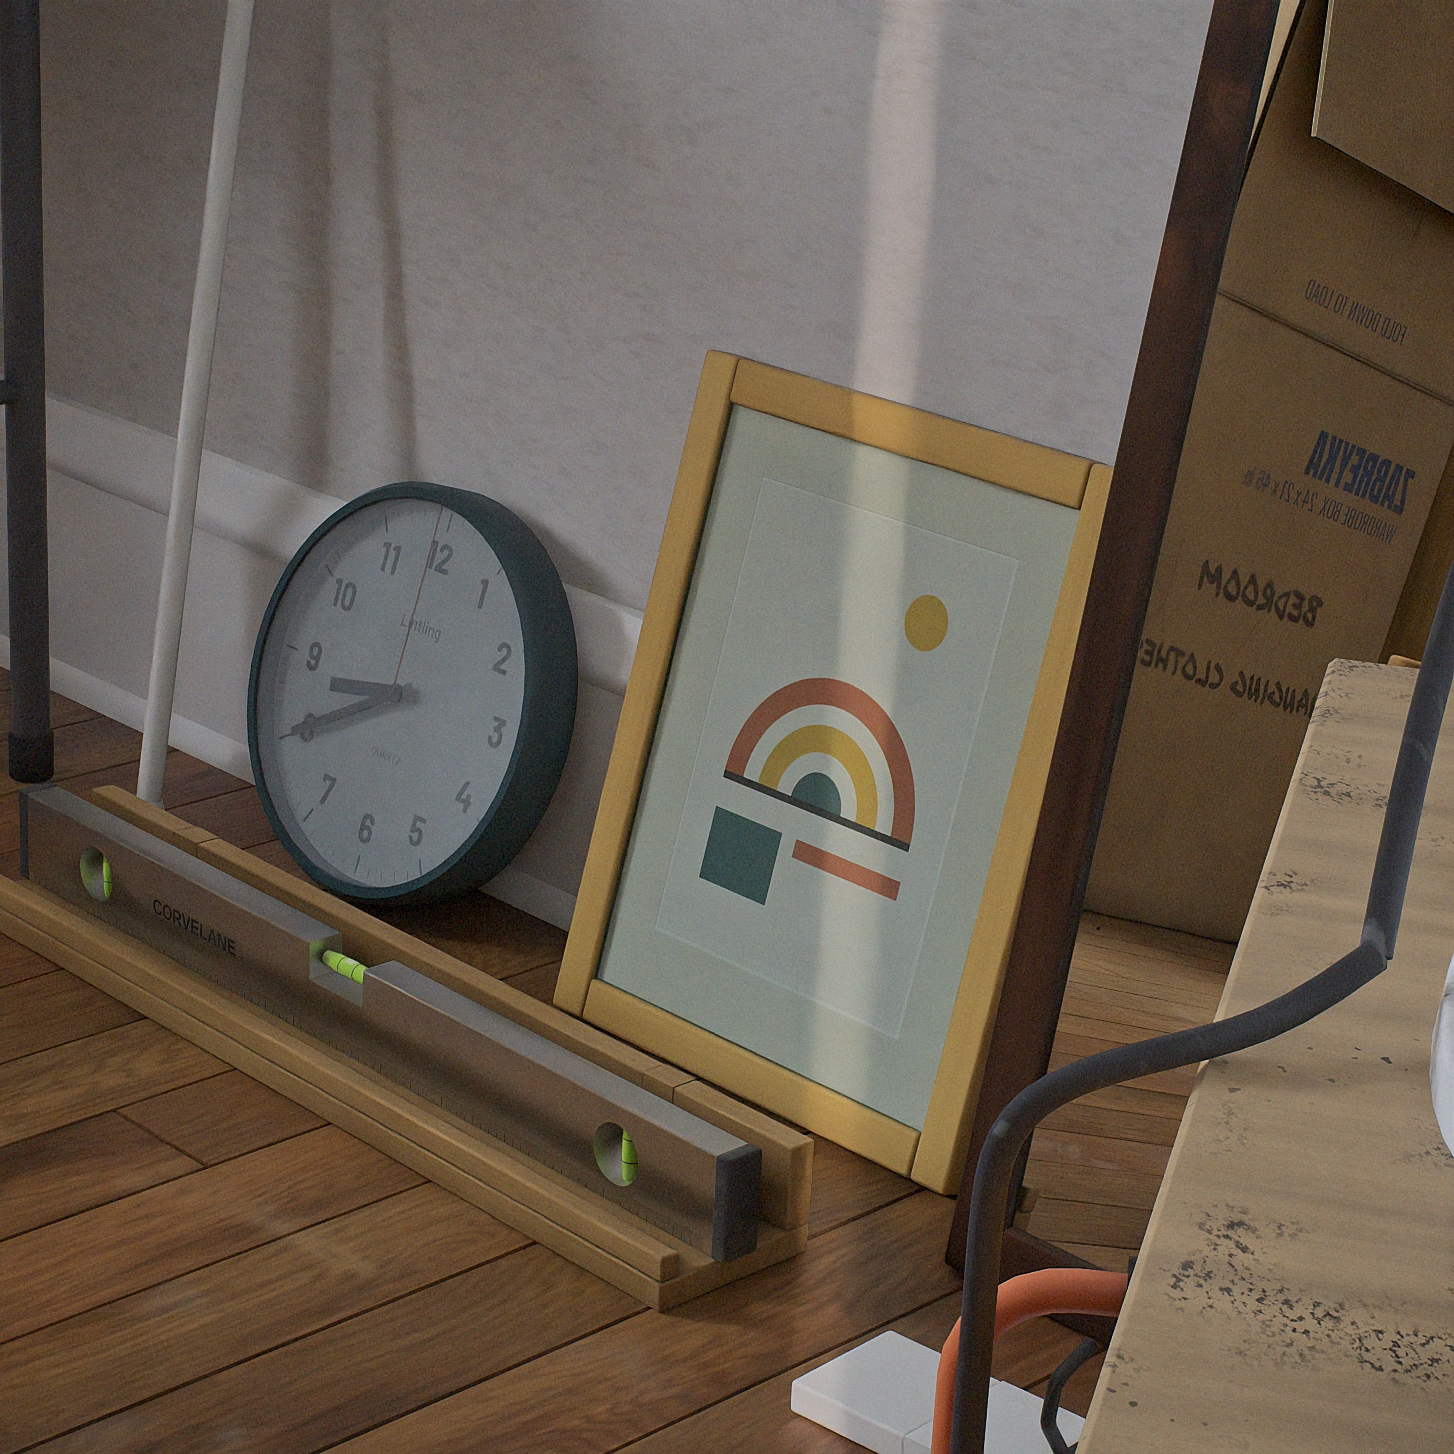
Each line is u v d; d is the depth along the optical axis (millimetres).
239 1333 1660
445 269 2125
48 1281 1698
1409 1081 556
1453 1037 551
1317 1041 568
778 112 1901
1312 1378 468
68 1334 1652
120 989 1993
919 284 1854
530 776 2041
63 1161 1814
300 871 2190
